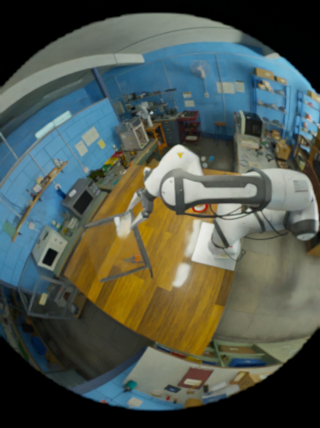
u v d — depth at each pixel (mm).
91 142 1753
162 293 707
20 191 975
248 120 1291
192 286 686
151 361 444
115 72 2206
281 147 914
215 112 2520
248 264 1341
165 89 2463
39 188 1116
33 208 1184
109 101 1725
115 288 791
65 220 1629
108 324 1321
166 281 746
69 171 1575
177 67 1784
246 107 1964
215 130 2741
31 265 1166
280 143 954
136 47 1075
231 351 611
